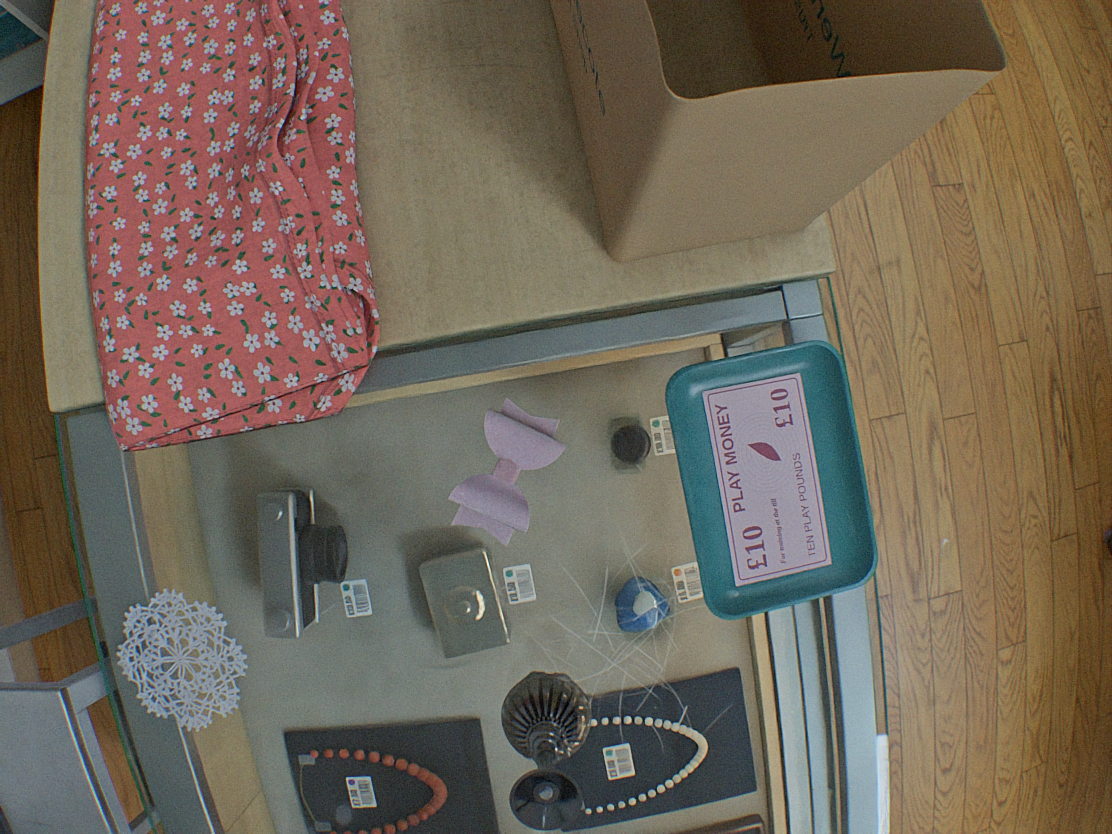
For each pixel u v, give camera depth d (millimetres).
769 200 466
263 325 558
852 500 564
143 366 546
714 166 374
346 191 544
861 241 1504
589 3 406
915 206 1507
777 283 593
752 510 567
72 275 579
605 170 500
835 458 568
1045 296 1501
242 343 558
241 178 535
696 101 279
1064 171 1510
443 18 585
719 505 568
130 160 554
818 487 568
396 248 579
